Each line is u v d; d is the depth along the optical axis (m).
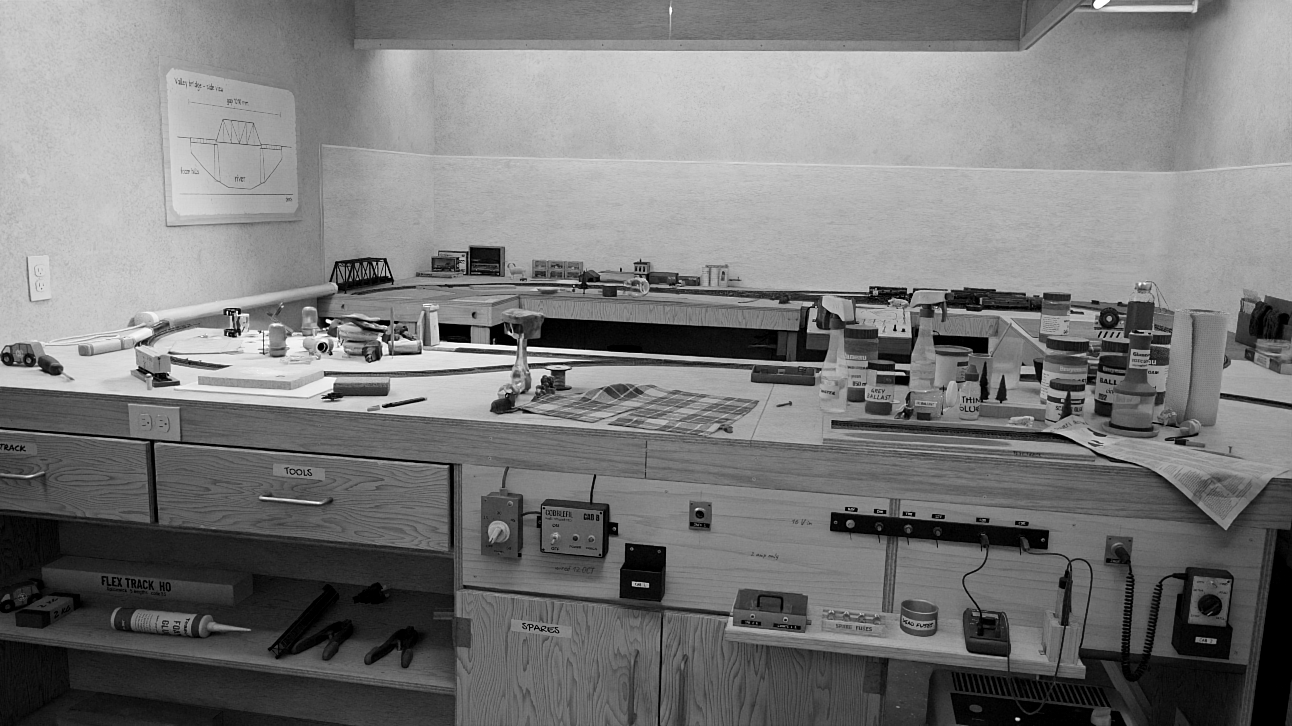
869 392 2.097
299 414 2.021
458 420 1.959
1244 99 3.734
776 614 1.766
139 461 2.088
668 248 4.965
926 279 4.763
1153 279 4.516
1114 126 4.528
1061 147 4.582
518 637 1.992
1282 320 3.059
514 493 1.955
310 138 3.955
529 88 4.988
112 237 2.925
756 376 2.421
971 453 1.801
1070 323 3.787
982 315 4.024
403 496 1.989
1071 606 1.799
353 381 2.144
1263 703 2.718
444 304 3.976
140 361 2.257
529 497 1.958
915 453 1.807
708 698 1.938
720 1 3.953
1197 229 4.087
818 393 2.314
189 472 2.070
